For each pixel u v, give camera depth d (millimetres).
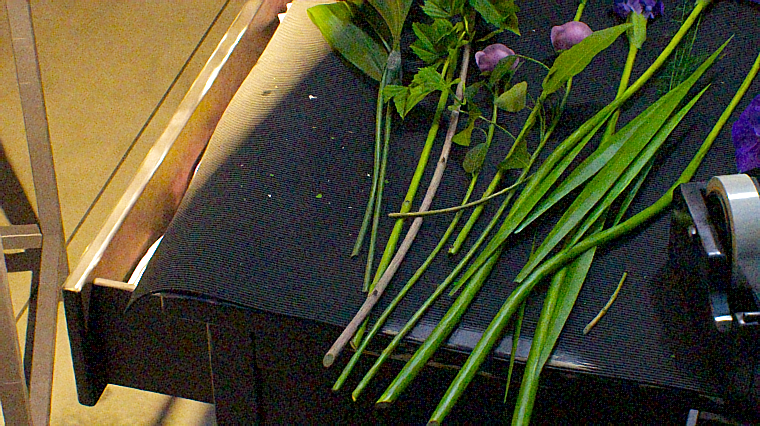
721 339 1593
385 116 1928
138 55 3608
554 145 1888
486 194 1810
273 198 1823
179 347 1893
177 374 1917
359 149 1886
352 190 1836
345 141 1896
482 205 1799
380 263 1742
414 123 1919
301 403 1828
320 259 1758
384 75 1945
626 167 1814
